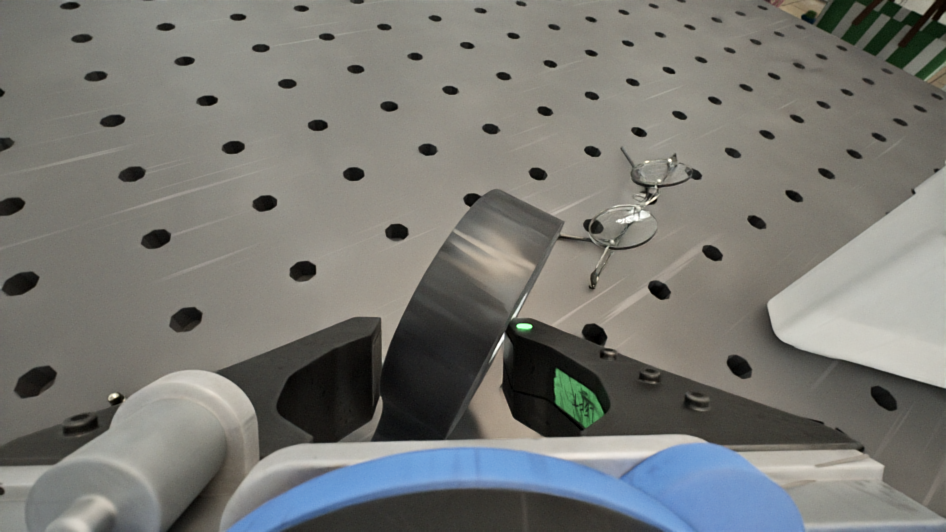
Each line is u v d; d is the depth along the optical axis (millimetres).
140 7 312
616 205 252
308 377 90
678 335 203
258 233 205
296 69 292
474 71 322
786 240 254
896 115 375
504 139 276
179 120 245
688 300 216
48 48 268
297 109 266
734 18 463
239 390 54
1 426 143
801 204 278
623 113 315
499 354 184
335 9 351
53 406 149
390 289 196
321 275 195
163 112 247
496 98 304
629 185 265
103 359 160
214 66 281
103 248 188
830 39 465
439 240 218
